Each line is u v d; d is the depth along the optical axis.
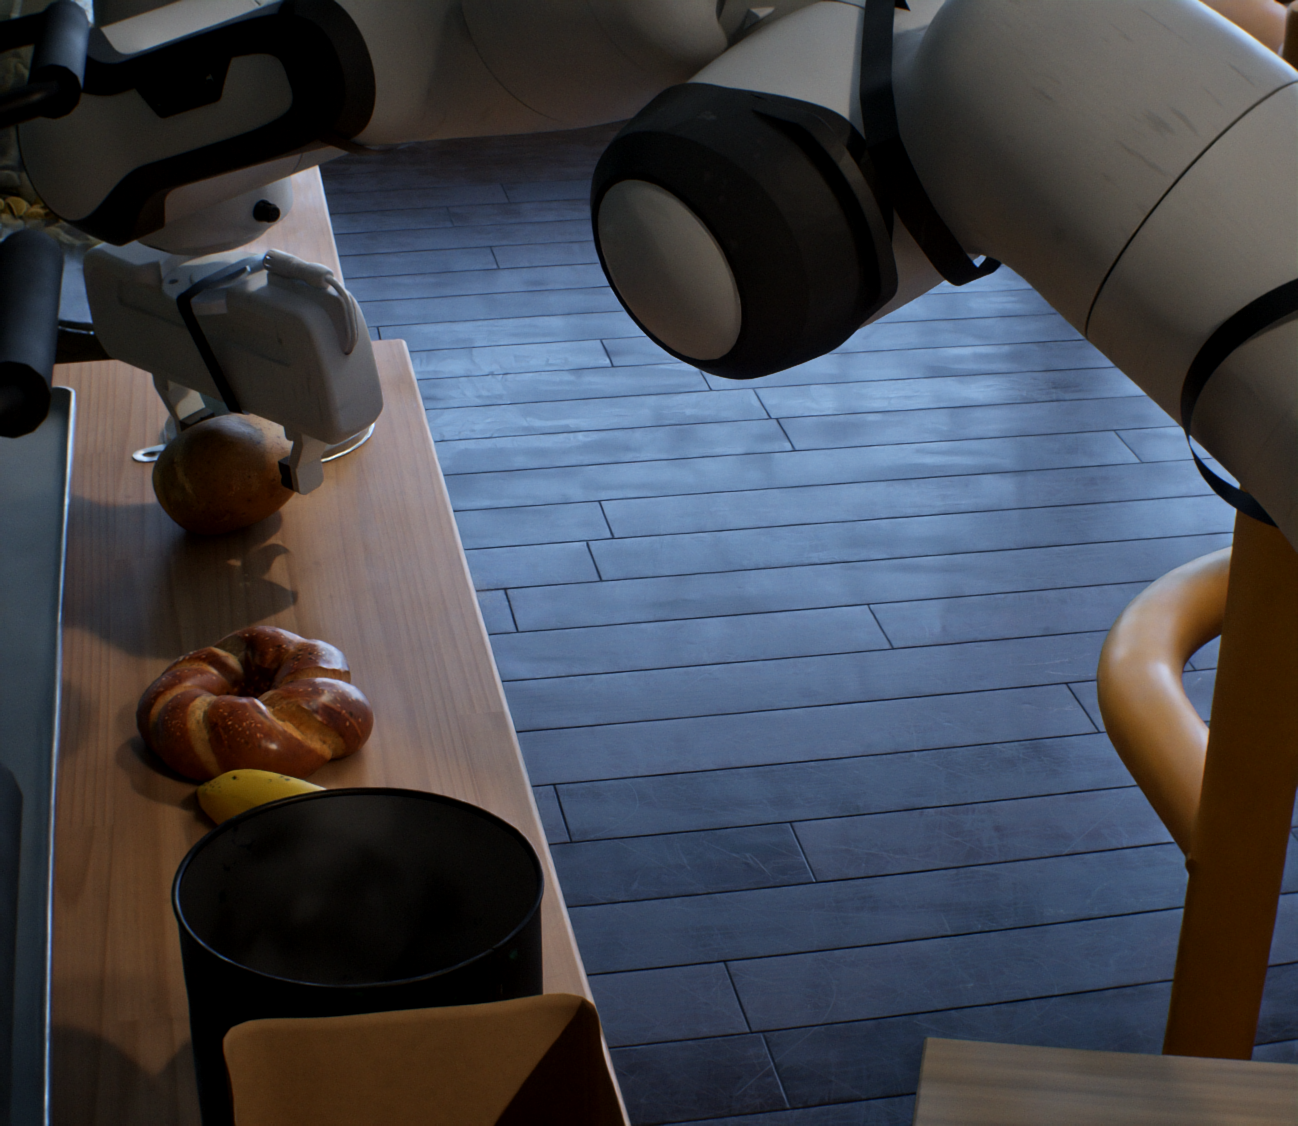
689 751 2.970
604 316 4.286
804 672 3.149
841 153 0.805
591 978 2.551
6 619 1.259
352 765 1.141
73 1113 0.905
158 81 1.046
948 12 0.791
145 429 1.492
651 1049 2.443
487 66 0.952
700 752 2.968
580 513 3.567
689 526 3.531
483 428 3.841
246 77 1.007
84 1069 0.930
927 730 3.019
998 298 4.394
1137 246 0.753
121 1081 0.924
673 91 0.848
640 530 3.518
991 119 0.776
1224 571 2.495
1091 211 0.760
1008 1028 2.476
